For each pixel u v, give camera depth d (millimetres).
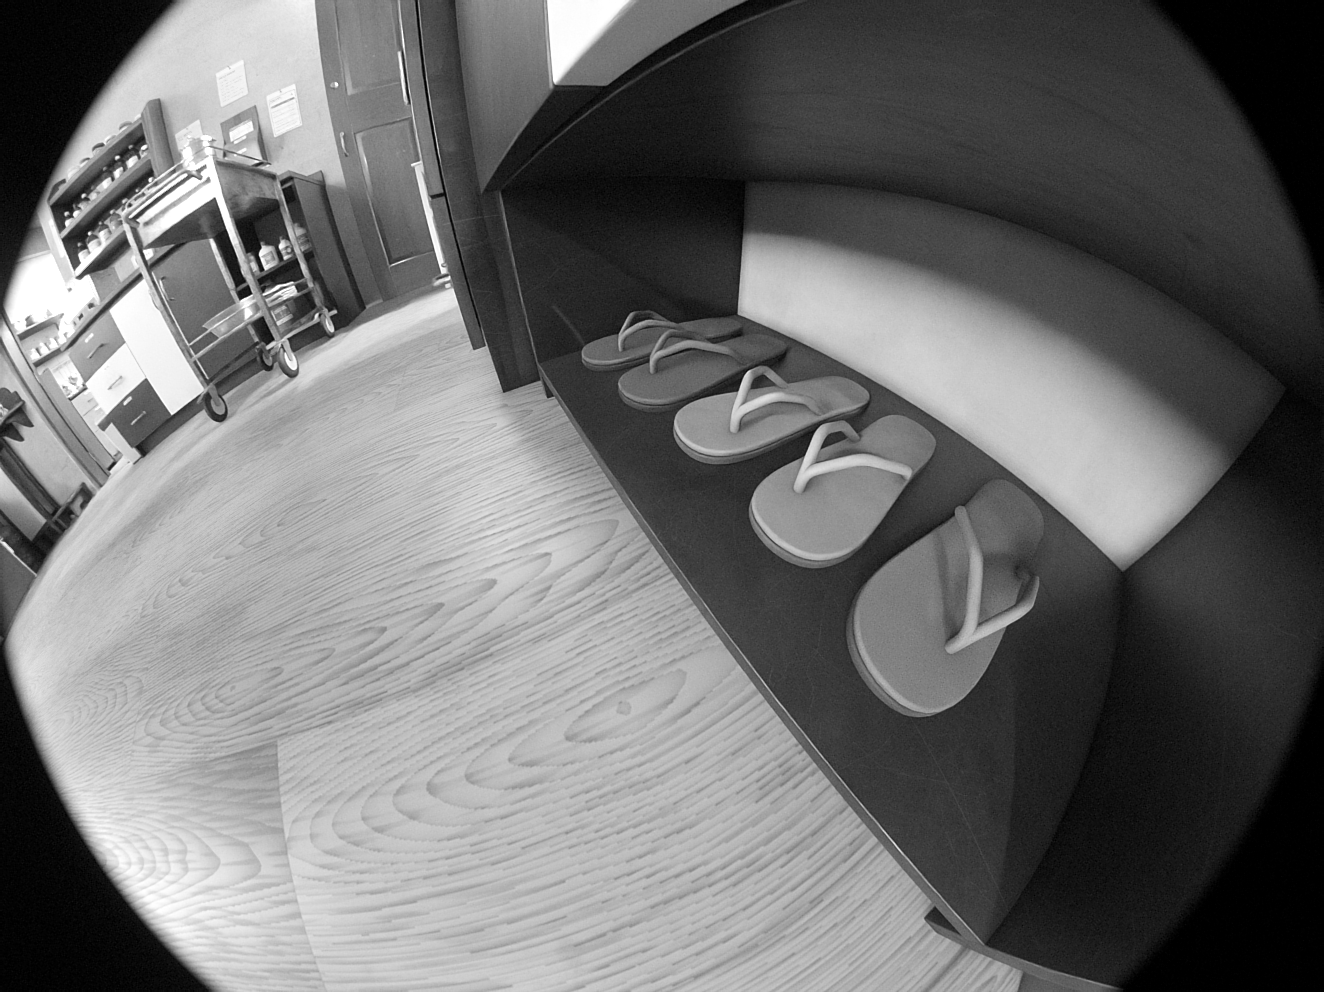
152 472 457
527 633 228
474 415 447
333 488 347
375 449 405
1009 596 151
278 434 482
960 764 102
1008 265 181
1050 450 207
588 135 113
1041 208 84
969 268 216
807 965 64
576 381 379
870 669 140
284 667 174
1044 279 158
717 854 123
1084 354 151
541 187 285
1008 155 50
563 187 296
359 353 787
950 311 253
